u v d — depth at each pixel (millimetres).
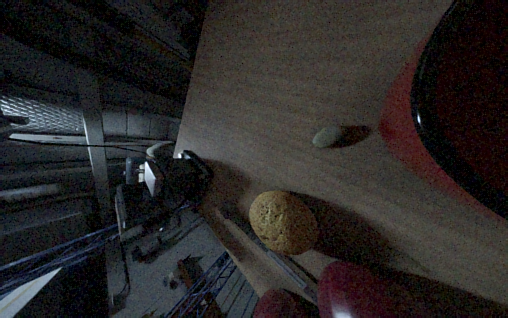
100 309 266
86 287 268
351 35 77
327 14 84
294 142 104
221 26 152
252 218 99
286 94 106
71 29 463
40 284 195
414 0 61
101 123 683
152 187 150
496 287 53
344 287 59
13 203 673
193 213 1667
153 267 1031
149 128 922
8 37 422
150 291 904
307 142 97
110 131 775
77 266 274
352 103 78
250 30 125
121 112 755
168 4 219
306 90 95
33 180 673
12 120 476
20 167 614
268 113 118
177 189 174
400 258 70
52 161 673
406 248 68
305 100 96
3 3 388
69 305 245
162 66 750
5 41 422
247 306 958
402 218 68
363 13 73
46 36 448
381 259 75
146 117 864
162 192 162
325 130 81
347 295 56
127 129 835
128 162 809
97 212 1054
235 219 149
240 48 135
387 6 67
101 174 844
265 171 125
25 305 145
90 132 675
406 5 63
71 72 548
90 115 635
